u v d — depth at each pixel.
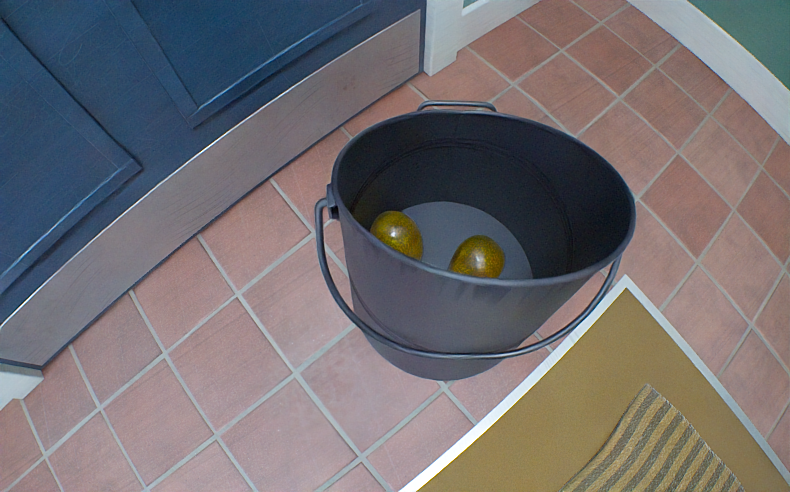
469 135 0.495
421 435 0.588
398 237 0.603
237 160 0.624
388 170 0.528
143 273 0.656
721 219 0.679
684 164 0.719
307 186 0.725
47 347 0.592
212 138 0.555
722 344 0.606
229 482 0.570
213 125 0.539
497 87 0.783
